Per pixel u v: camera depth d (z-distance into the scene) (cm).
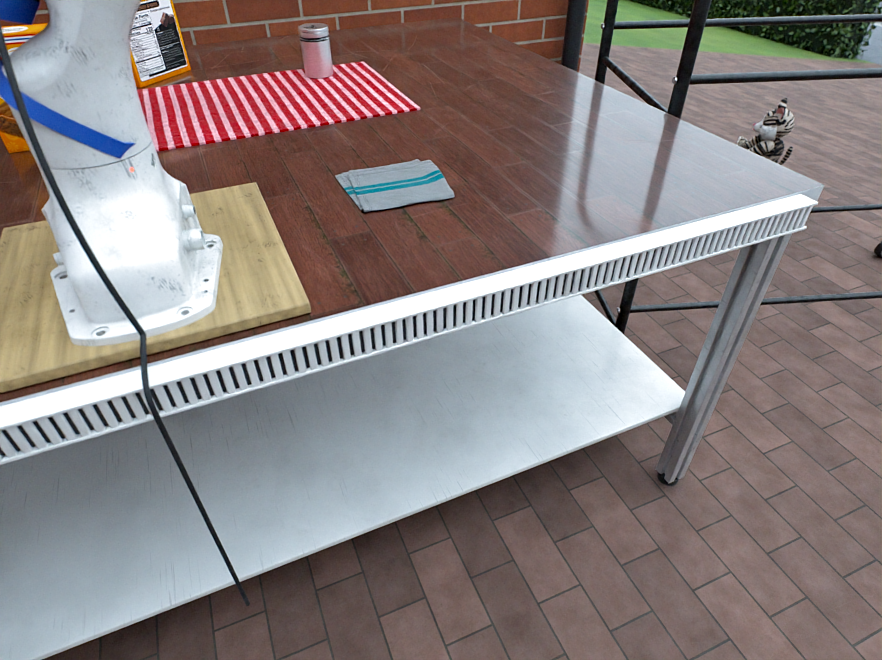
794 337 174.3
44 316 60.0
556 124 105.9
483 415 120.0
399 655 105.8
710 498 131.0
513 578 116.9
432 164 90.2
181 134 102.4
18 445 52.6
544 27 214.1
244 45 152.4
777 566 118.4
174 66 130.8
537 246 72.9
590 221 77.8
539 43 217.0
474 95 119.1
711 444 143.0
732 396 155.5
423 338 65.8
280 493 105.7
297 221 78.4
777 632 108.4
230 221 75.4
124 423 56.1
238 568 94.6
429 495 105.1
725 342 104.6
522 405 122.1
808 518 126.9
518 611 111.8
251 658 105.6
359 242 74.0
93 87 51.9
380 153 96.2
